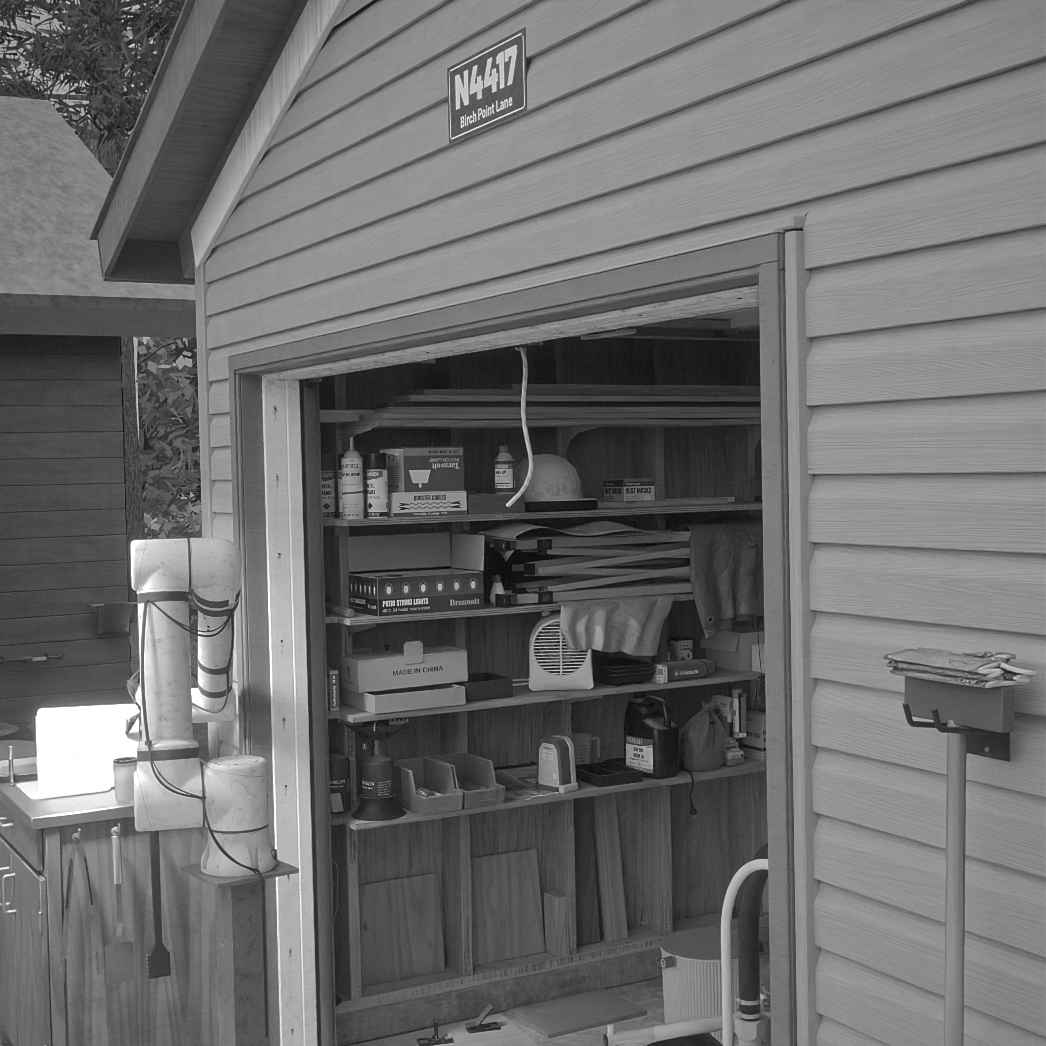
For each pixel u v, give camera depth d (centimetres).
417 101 341.8
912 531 211.2
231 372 450.0
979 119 197.9
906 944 215.3
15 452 870.7
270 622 453.4
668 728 525.6
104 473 895.3
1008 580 196.5
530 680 508.7
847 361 221.5
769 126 234.9
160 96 432.2
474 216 320.2
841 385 222.8
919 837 212.2
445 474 485.1
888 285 213.6
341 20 377.3
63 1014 436.6
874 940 221.0
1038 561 193.5
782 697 232.4
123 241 476.8
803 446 229.7
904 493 212.9
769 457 233.0
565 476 505.4
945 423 205.2
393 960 513.5
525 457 539.0
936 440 206.7
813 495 229.5
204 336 478.0
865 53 217.2
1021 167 192.8
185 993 455.2
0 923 488.5
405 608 475.1
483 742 533.3
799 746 231.4
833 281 224.4
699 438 575.0
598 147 279.4
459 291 330.1
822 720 229.3
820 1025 233.4
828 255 224.2
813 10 225.4
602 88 277.6
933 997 212.6
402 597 474.5
